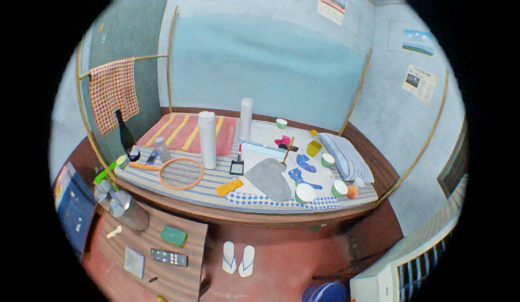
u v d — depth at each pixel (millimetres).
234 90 974
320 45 685
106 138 532
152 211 392
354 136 963
